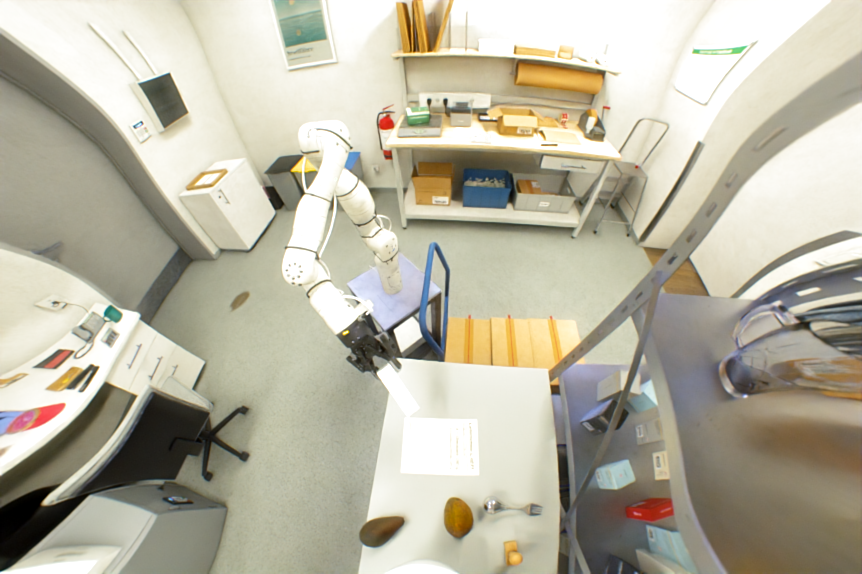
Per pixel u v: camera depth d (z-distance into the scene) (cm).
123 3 121.9
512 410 71.6
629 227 245.2
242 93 215.2
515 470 61.8
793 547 20.0
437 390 76.4
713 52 117.9
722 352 33.9
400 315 107.0
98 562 65.7
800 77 104.4
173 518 80.6
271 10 152.9
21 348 98.0
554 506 55.2
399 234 253.8
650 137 202.5
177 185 190.3
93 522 73.9
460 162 262.8
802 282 33.9
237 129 247.5
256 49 181.5
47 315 103.3
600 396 64.5
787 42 96.5
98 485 59.1
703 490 22.5
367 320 142.7
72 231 126.4
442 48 175.6
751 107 113.9
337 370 171.7
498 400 73.6
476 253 233.6
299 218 54.2
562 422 97.0
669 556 36.5
